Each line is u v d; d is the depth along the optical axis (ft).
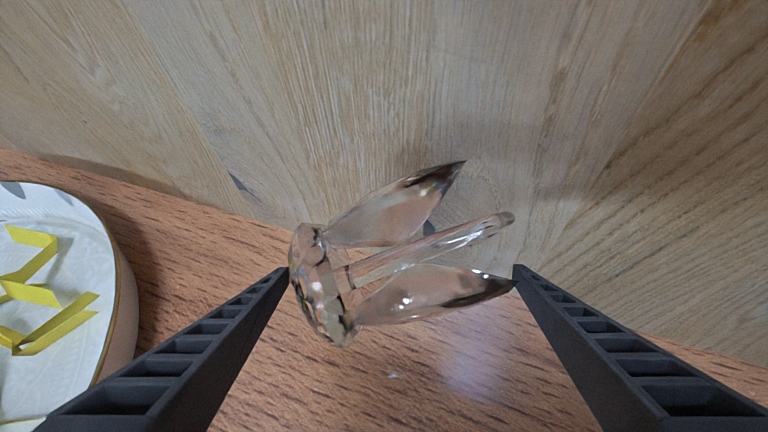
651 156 0.518
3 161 1.458
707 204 0.550
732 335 0.795
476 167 0.656
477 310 0.973
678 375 0.256
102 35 0.723
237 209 1.185
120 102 0.904
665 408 0.239
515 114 0.540
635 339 0.290
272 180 0.952
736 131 0.451
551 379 0.860
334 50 0.561
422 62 0.525
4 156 1.477
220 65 0.675
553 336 0.348
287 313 0.997
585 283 0.831
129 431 0.205
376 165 0.751
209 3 0.572
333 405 0.852
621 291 0.807
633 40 0.411
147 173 1.205
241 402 0.866
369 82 0.587
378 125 0.657
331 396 0.864
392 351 0.920
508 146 0.593
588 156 0.555
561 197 0.643
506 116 0.548
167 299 1.043
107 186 1.339
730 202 0.533
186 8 0.595
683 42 0.396
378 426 0.820
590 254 0.741
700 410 0.239
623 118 0.488
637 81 0.444
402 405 0.844
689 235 0.610
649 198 0.578
